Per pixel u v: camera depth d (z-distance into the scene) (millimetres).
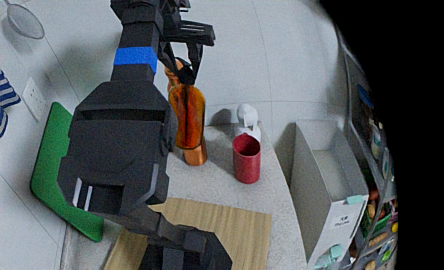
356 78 326
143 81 272
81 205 288
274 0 375
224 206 661
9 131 606
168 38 416
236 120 796
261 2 416
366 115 347
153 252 593
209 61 662
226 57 632
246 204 652
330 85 492
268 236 566
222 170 735
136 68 287
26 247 616
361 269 746
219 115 801
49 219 718
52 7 622
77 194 282
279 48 520
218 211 662
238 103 744
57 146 752
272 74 610
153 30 290
